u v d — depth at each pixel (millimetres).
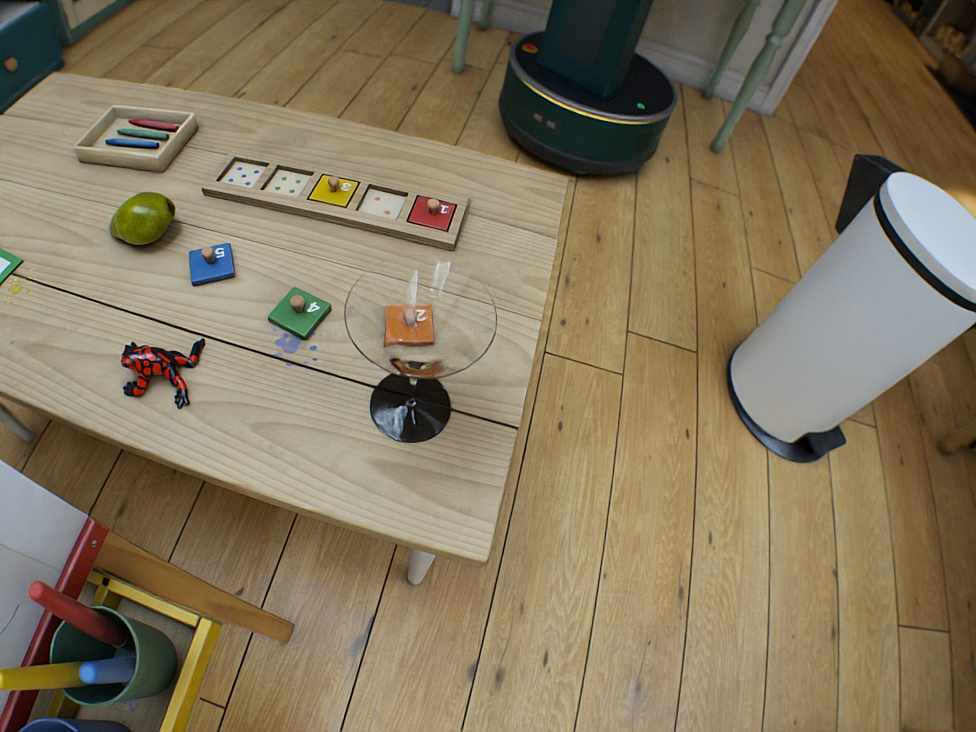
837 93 2464
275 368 530
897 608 990
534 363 1190
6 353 484
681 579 976
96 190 624
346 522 464
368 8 2028
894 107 2603
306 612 851
